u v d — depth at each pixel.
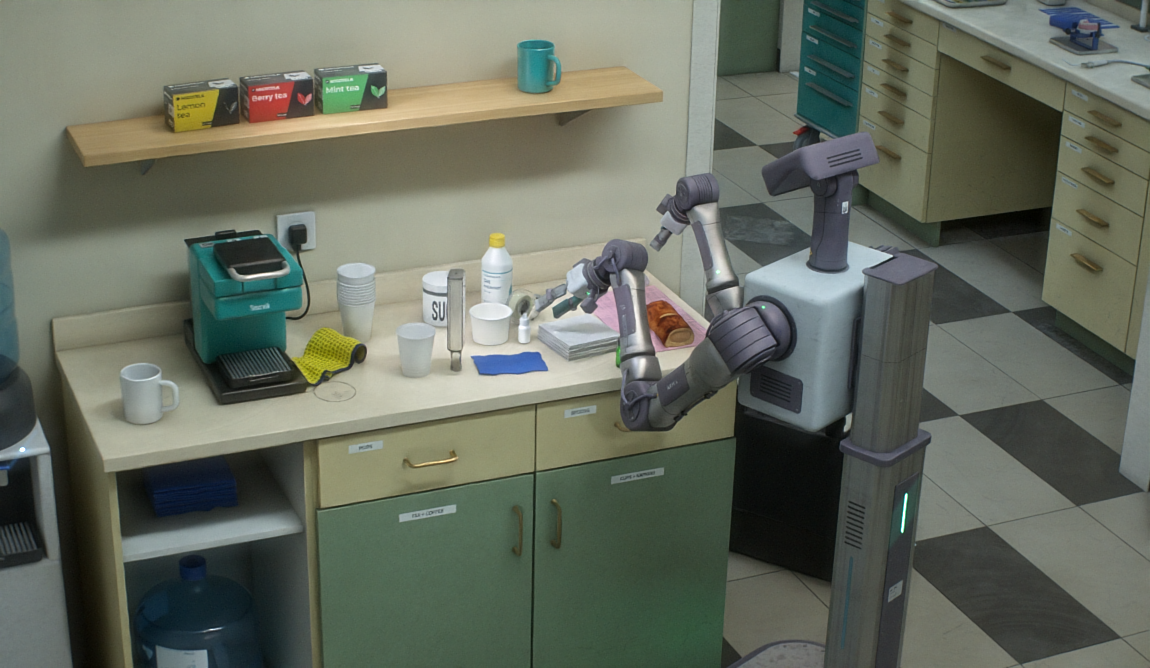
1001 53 6.584
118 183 4.073
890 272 3.653
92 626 4.326
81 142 3.885
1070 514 5.466
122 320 4.175
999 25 6.686
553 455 4.118
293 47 4.106
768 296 3.721
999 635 4.899
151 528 3.968
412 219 4.368
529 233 4.494
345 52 4.155
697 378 3.748
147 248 4.154
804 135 8.059
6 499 3.977
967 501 5.527
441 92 4.210
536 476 4.122
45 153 3.987
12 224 4.017
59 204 4.041
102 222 4.093
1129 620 4.966
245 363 3.989
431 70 4.247
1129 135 6.021
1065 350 6.470
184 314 4.226
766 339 3.650
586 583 4.280
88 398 3.948
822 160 3.654
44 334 4.138
